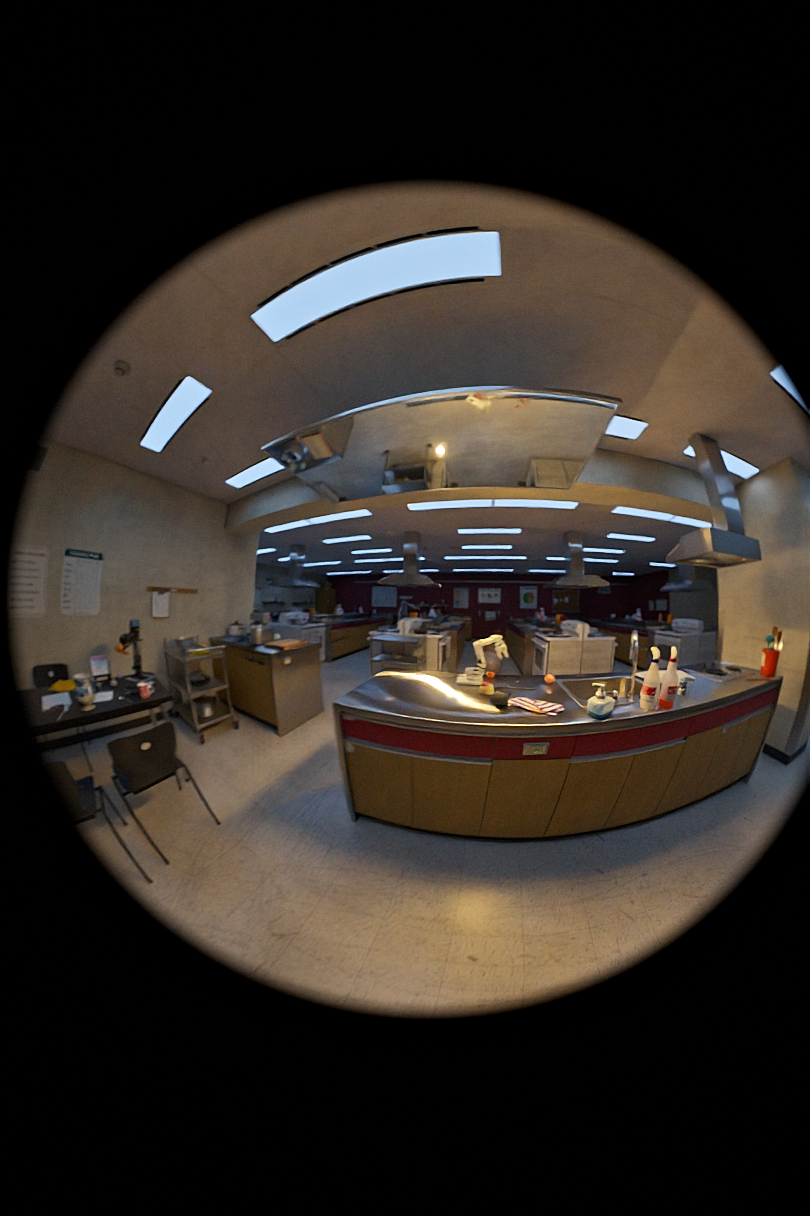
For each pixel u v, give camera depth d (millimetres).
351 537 4319
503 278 315
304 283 285
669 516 2067
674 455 1035
